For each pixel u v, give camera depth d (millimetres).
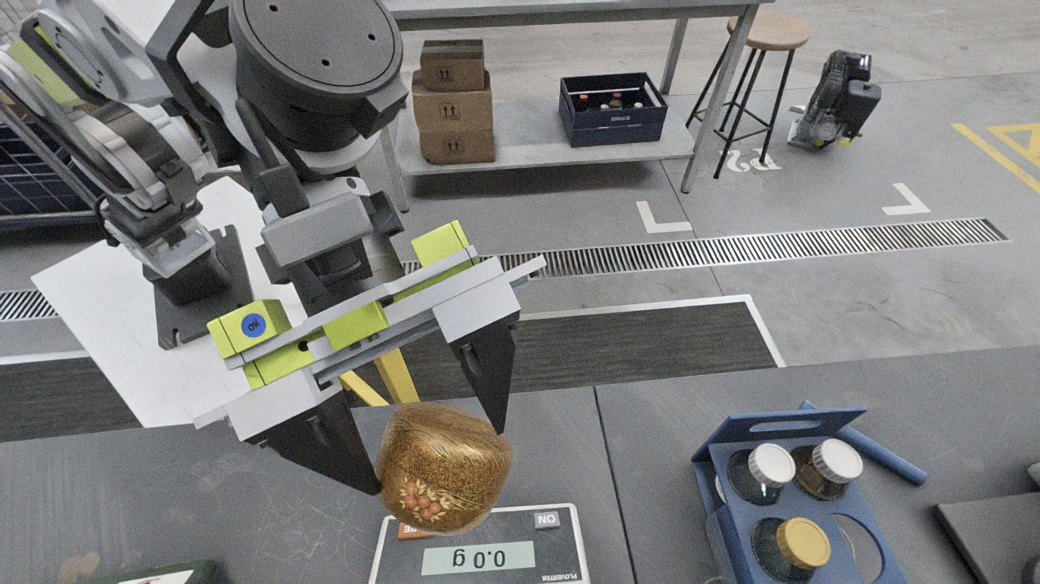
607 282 1813
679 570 445
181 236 605
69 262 743
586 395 561
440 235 266
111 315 677
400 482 251
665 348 1621
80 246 1937
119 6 183
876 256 1898
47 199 1768
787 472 401
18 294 1777
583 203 2105
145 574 424
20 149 1901
